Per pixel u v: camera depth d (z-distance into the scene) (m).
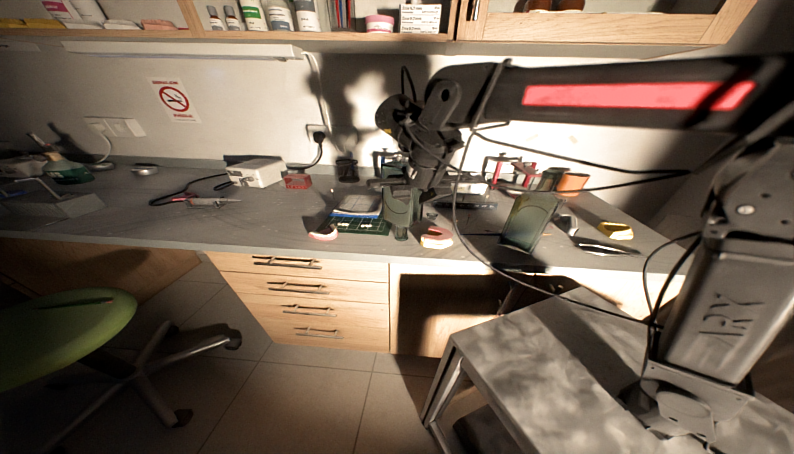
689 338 0.213
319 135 0.881
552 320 0.427
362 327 0.813
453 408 0.745
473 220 0.680
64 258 0.941
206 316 1.179
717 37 0.507
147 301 1.253
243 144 0.996
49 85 0.901
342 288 0.663
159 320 1.152
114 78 0.866
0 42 0.816
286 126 0.931
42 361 0.538
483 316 0.703
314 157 1.009
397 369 0.973
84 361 0.708
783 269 0.158
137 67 0.836
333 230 0.576
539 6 0.588
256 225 0.622
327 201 0.775
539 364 0.355
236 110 0.906
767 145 0.175
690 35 0.508
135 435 0.766
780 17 0.631
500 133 0.884
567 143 0.888
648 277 0.497
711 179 0.863
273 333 0.906
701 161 0.892
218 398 0.864
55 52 0.826
